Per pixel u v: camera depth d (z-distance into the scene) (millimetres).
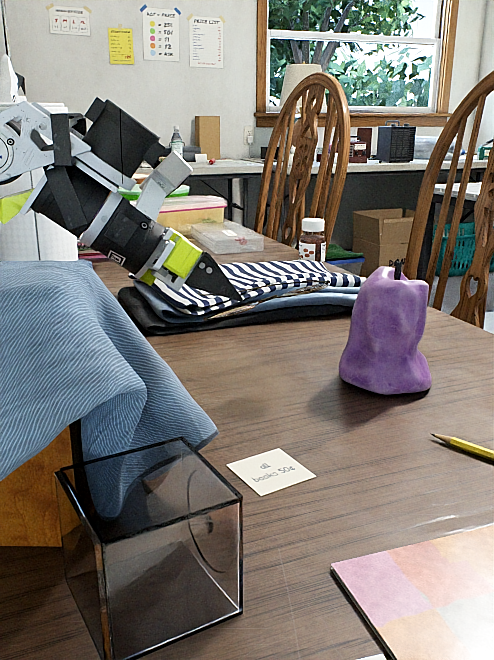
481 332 821
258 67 4017
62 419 325
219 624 352
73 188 557
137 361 437
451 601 364
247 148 4164
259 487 479
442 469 505
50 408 324
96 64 3678
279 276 905
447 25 4439
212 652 333
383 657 317
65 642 339
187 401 451
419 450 534
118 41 3683
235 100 4041
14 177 550
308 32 4132
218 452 530
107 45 3669
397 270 637
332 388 653
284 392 643
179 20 3775
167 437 445
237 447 538
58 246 1044
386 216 4233
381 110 4494
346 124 1503
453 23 4434
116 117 551
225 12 3859
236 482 487
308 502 462
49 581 383
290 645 338
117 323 432
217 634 345
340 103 1526
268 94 4155
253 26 3946
